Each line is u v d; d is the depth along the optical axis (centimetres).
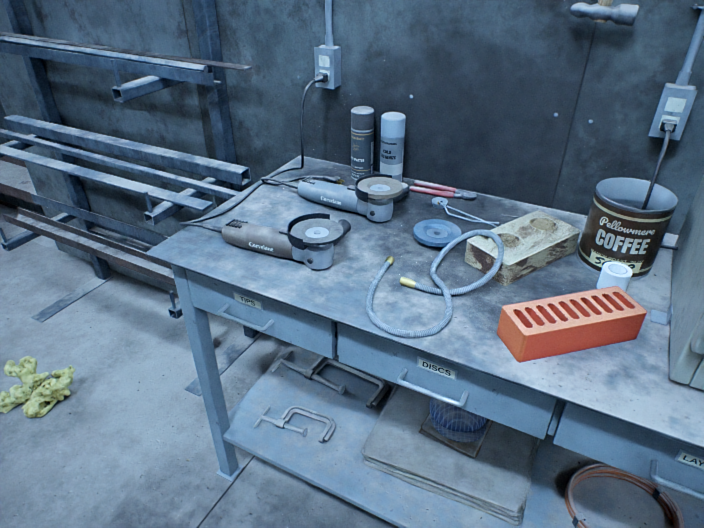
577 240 120.0
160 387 206.1
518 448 149.0
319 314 103.4
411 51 137.1
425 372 103.8
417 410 160.5
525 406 95.8
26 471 175.0
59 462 177.9
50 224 228.2
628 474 145.9
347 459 153.5
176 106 187.5
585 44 117.5
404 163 155.0
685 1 105.5
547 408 93.5
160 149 189.2
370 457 147.5
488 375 96.2
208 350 142.3
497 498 136.4
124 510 163.5
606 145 126.1
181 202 163.0
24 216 235.5
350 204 134.7
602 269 108.0
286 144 172.5
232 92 172.2
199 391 203.6
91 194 241.5
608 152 126.7
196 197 173.6
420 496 143.7
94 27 187.0
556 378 88.7
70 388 205.8
